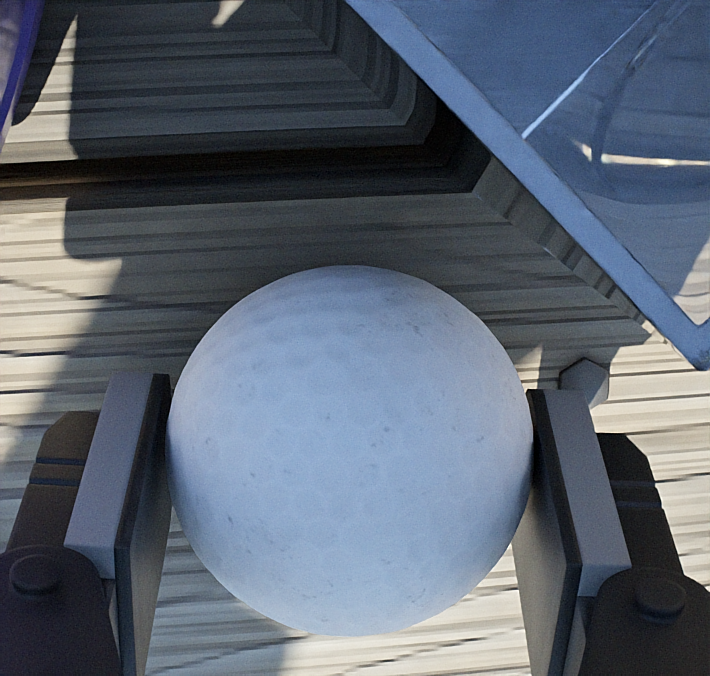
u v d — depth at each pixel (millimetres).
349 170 178
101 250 174
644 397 190
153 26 167
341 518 142
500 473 149
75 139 169
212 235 175
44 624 124
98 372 178
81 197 173
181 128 171
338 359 144
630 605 130
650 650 124
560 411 162
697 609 130
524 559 164
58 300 175
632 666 122
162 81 169
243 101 171
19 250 172
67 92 167
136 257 175
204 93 170
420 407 143
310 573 145
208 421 148
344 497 142
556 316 185
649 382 189
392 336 146
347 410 142
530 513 162
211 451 147
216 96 170
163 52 168
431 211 178
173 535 185
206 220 175
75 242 173
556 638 142
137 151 173
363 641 194
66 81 167
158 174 178
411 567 145
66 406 178
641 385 189
